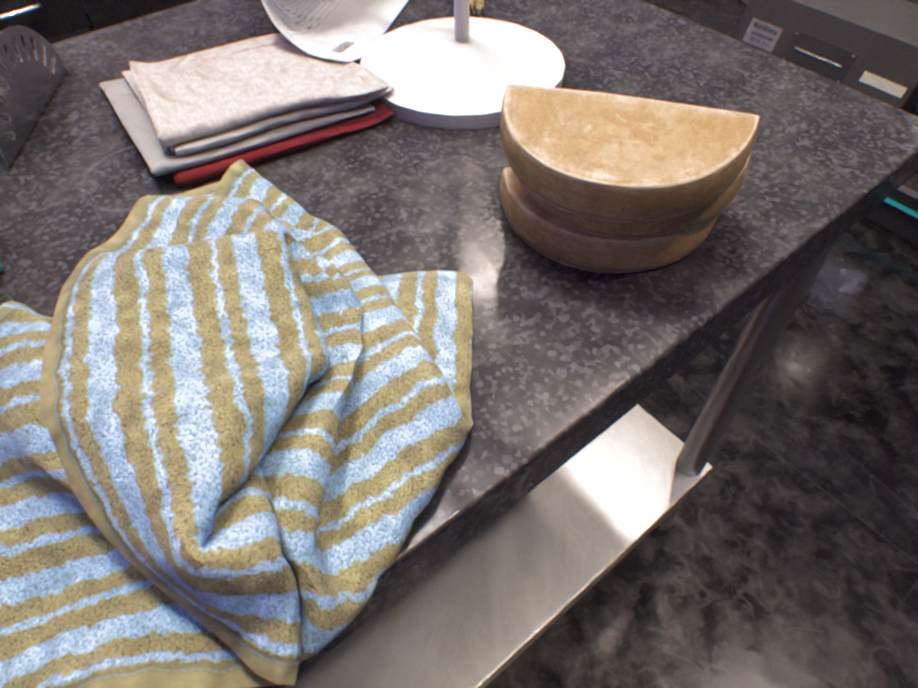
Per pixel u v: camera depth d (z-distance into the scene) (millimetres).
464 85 480
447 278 355
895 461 1109
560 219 365
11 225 408
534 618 756
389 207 416
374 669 720
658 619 941
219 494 207
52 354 257
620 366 329
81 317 267
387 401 287
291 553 228
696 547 1013
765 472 1099
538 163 324
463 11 486
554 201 334
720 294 362
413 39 523
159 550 206
